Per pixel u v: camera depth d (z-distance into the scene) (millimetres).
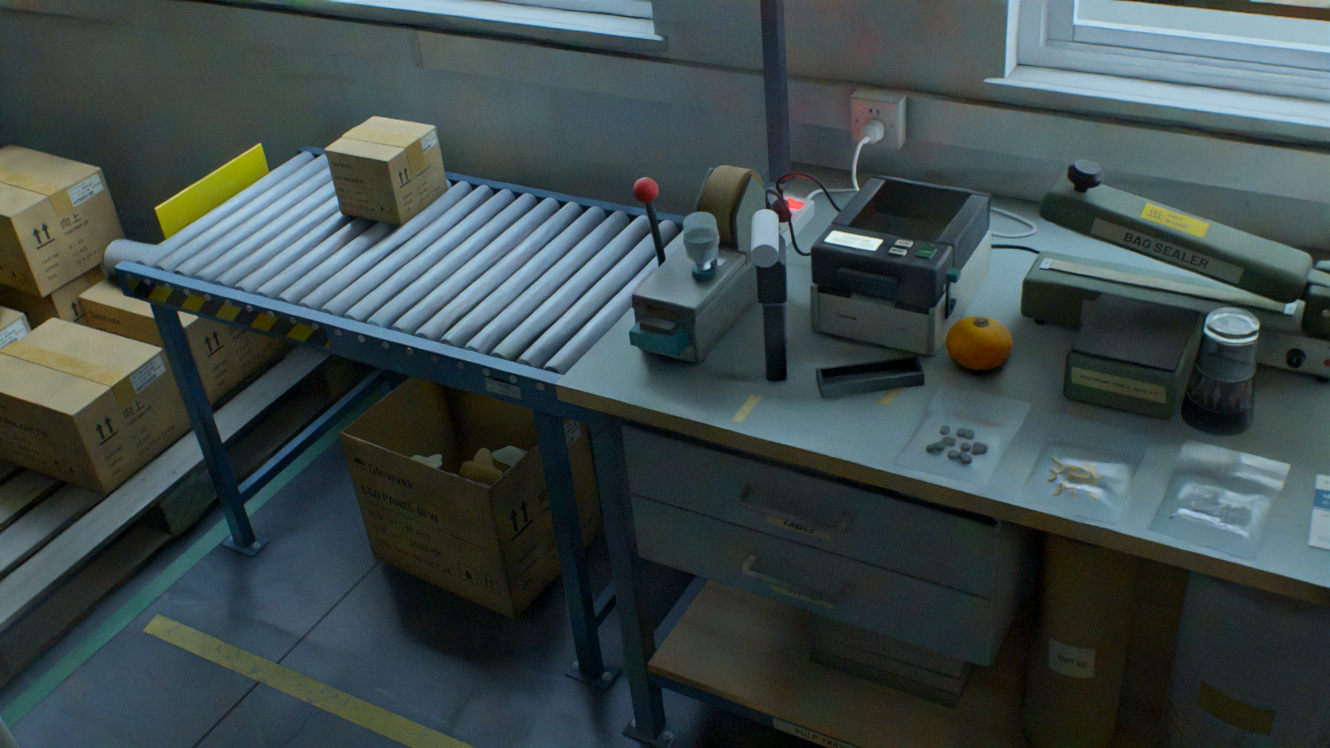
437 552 2738
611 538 2173
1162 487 1678
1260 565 1555
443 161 2958
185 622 2787
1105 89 2151
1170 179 2171
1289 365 1801
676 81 2512
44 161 3331
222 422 3115
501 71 2706
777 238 1823
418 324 2358
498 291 2396
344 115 3033
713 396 1917
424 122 2923
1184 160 2117
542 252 2495
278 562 2913
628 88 2574
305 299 2434
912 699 2202
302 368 3269
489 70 2720
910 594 1894
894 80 2319
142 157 3488
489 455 2876
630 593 2226
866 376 1914
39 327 3108
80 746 2537
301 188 2804
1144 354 1772
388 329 2376
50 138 3647
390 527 2790
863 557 1901
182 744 2520
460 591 2769
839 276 1922
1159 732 2103
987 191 2346
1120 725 2121
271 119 3162
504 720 2501
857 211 2008
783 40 2273
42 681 2682
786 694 2235
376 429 2798
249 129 3220
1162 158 2133
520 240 2576
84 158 3618
